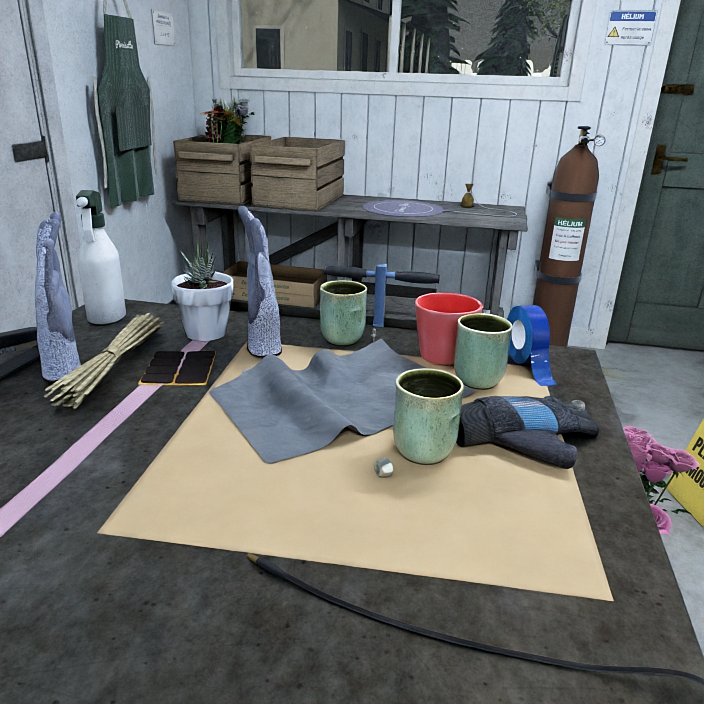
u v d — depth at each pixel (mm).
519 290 3346
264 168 2876
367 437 802
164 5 2915
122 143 2572
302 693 470
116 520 642
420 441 723
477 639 519
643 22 2753
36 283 853
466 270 3366
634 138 2935
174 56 3054
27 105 2141
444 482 717
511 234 2743
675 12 2711
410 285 3484
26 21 2094
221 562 592
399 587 569
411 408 713
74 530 627
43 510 654
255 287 945
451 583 575
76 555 595
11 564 583
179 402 873
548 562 604
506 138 3066
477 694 473
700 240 3154
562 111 2962
